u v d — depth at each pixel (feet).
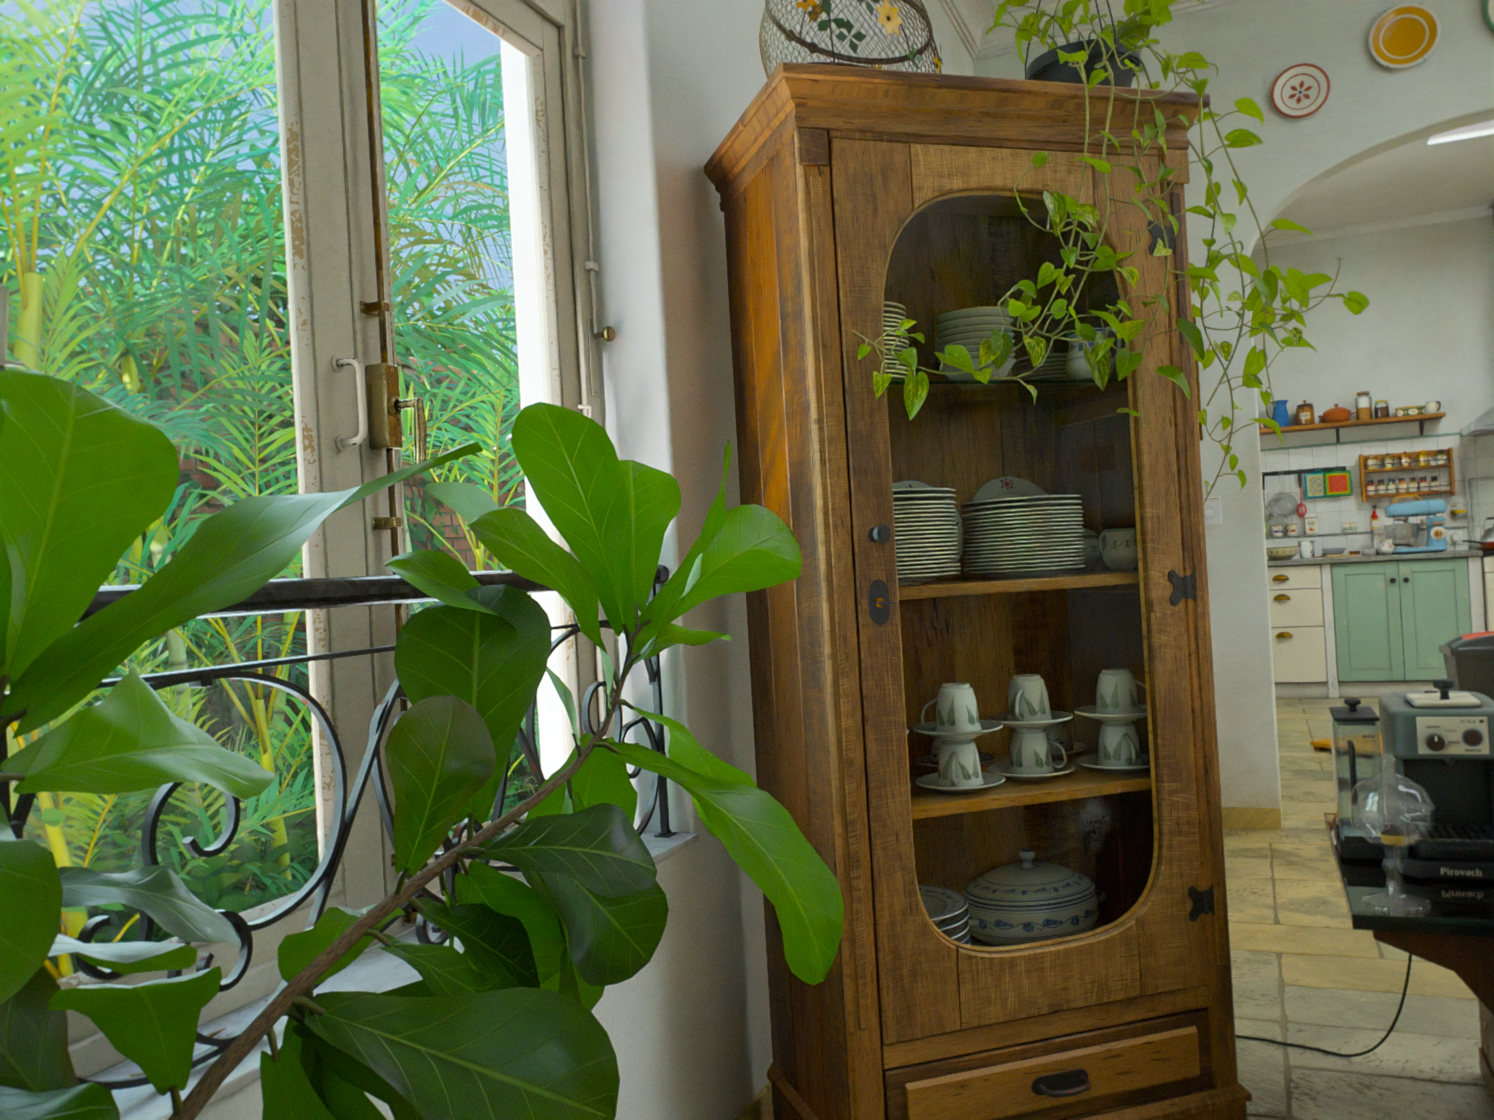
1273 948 9.898
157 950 2.064
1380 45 13.401
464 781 2.398
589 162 6.767
